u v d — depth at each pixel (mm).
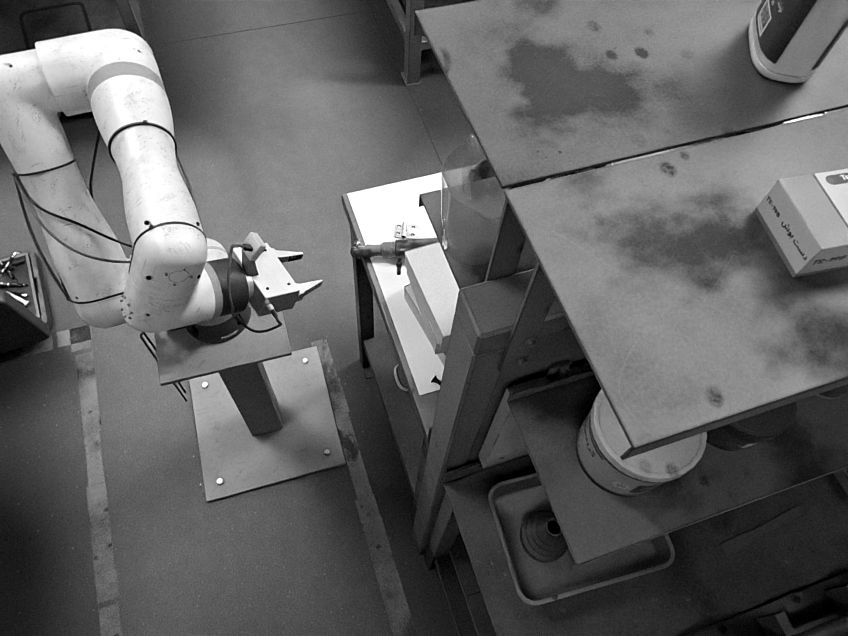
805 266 510
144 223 956
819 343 496
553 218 539
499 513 1190
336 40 3090
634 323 495
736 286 517
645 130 595
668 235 538
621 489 747
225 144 2736
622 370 475
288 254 1273
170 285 981
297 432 2139
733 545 1186
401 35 3135
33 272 2327
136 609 1872
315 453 2108
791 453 815
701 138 594
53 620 1847
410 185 1551
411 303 1362
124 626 1850
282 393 2201
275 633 1863
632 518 763
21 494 2006
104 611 1865
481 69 621
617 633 1108
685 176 571
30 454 2066
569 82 620
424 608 1918
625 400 464
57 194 1185
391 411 1974
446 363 912
